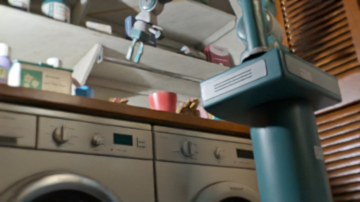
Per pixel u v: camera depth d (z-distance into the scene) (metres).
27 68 1.310
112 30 2.428
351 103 1.602
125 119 1.442
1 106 1.176
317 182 1.002
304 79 1.012
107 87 2.274
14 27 1.759
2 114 1.168
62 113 1.276
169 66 2.205
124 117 1.423
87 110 1.338
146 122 1.488
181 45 2.709
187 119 1.528
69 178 1.170
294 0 1.874
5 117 1.169
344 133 1.603
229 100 1.054
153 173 1.413
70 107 1.303
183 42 2.713
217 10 2.431
